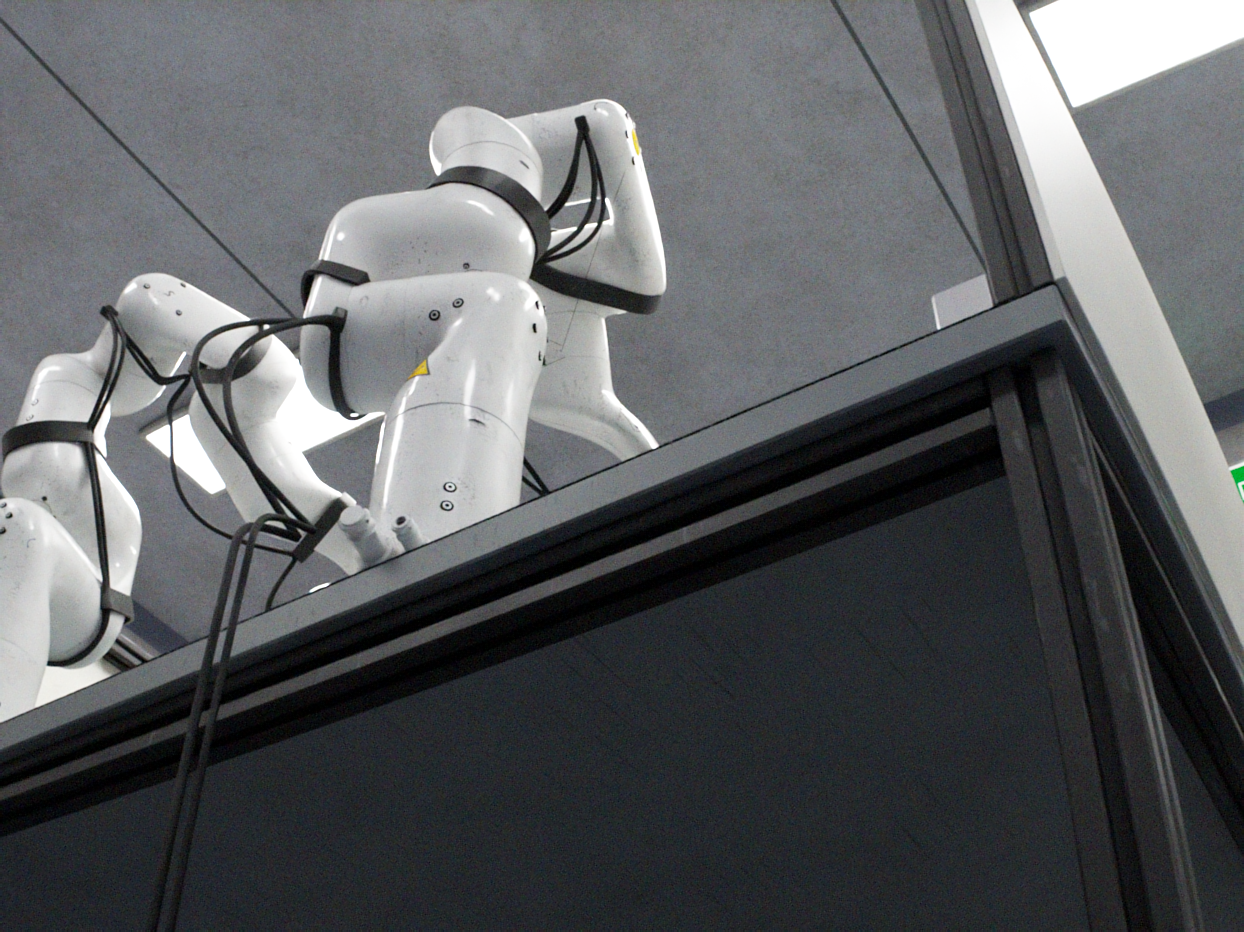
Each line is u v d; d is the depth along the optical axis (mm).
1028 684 847
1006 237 700
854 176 2485
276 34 2287
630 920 1084
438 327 1001
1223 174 2448
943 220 2549
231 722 826
